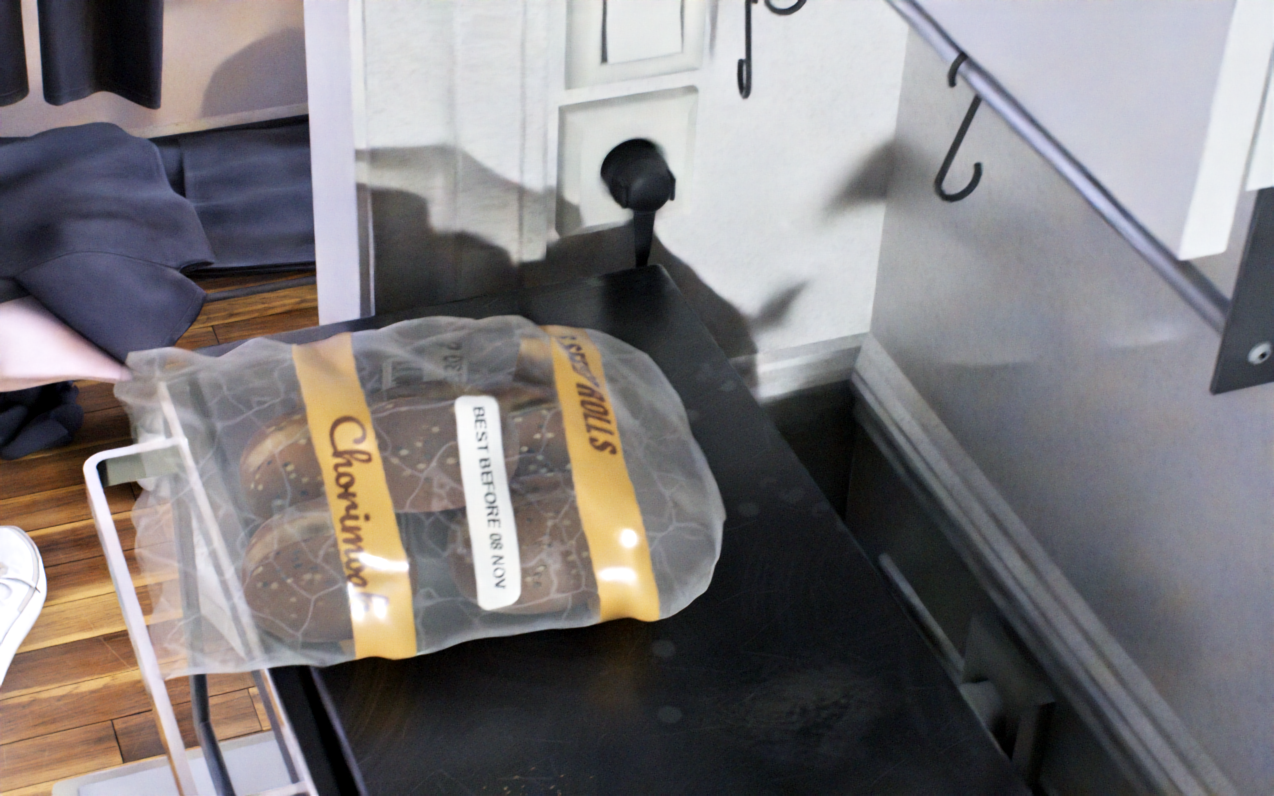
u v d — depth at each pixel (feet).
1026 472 4.240
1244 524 3.591
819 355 4.723
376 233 4.154
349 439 3.246
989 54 2.736
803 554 3.573
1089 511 4.045
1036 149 3.041
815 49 4.303
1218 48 2.294
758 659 3.379
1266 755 3.655
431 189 4.142
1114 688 3.986
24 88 8.435
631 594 3.328
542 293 4.122
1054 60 2.597
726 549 3.576
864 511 4.975
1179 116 2.381
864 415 4.806
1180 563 3.791
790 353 4.711
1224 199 2.404
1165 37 2.378
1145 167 2.461
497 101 4.039
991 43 2.726
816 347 4.730
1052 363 4.071
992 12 2.710
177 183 9.652
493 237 4.209
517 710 3.274
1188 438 3.697
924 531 4.706
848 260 4.641
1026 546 4.250
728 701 3.306
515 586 3.288
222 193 9.647
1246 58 2.299
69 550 9.239
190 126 11.090
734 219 4.470
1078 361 3.983
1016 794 3.181
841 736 3.258
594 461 3.320
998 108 3.116
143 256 9.123
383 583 3.239
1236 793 3.758
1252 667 3.646
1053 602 4.154
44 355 8.828
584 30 4.050
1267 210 2.546
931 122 4.336
